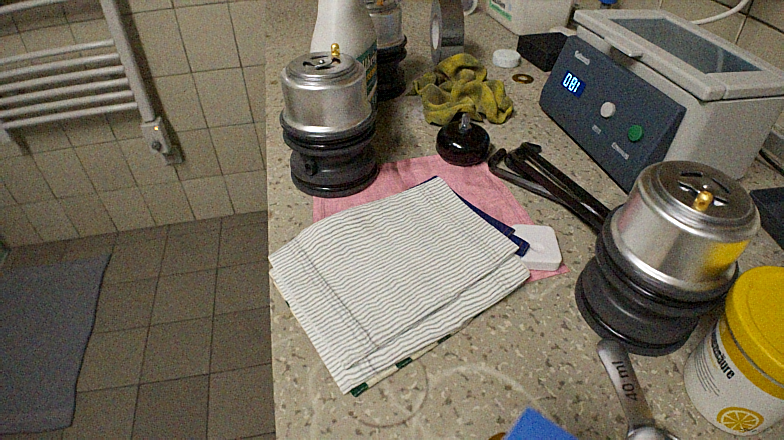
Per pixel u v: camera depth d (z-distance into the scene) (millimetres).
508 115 525
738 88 335
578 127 469
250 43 1270
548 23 752
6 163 1306
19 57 1044
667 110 363
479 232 352
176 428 1050
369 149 434
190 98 1336
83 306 1320
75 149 1344
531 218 393
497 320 309
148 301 1358
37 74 1162
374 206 365
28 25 1068
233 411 1093
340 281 314
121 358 1197
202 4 1166
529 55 666
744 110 354
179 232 1606
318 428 250
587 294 304
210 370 1182
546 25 754
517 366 281
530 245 348
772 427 237
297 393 267
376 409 259
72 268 1443
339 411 258
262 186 1623
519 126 519
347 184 408
